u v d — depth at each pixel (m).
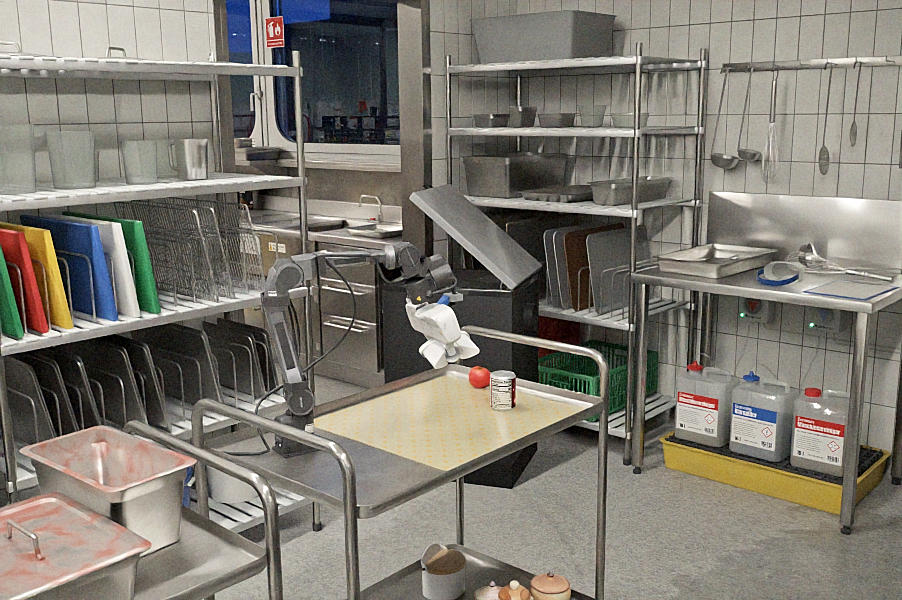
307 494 1.812
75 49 3.139
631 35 4.443
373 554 3.311
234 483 3.354
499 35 4.359
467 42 4.618
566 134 4.052
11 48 2.983
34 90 3.054
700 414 3.958
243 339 3.250
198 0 3.465
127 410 2.947
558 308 4.302
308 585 3.098
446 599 2.496
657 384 4.655
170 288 3.226
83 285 2.840
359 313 5.063
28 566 1.353
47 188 2.802
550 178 4.655
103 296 2.769
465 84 4.647
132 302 2.808
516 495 3.805
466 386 2.533
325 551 3.337
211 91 3.507
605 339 4.828
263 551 1.554
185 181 3.031
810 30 3.875
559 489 3.860
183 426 3.036
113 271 2.811
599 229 4.411
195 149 3.059
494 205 4.394
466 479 3.927
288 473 1.941
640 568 3.187
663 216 4.482
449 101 4.490
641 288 3.844
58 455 1.732
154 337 3.248
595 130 3.948
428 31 4.392
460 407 2.353
